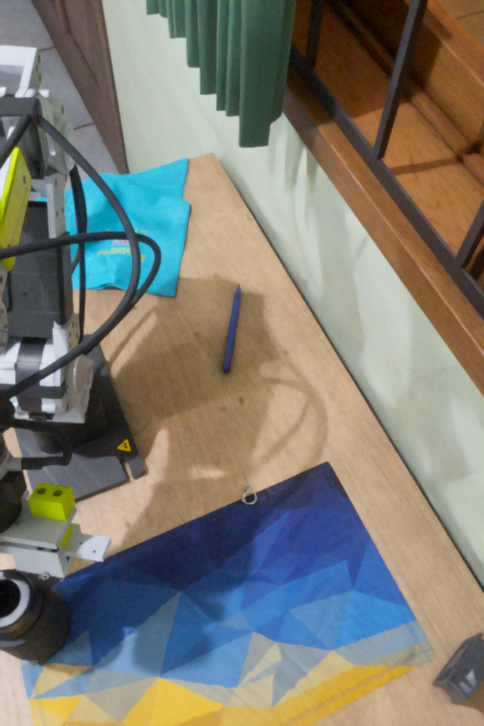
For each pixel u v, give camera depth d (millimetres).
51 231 633
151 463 827
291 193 914
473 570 814
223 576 762
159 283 955
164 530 787
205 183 1058
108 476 806
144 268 968
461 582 767
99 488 798
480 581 807
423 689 713
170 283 957
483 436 684
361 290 821
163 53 1227
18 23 2406
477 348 623
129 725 688
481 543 770
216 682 709
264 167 970
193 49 797
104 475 806
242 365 898
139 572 762
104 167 2080
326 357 908
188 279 965
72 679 707
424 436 805
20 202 518
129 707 696
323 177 808
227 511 799
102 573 760
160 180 1052
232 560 771
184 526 789
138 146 1705
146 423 853
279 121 867
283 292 959
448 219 697
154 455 832
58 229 643
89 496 803
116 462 815
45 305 657
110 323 515
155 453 833
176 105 1268
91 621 735
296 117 799
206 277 968
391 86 629
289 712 698
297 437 849
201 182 1058
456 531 818
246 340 918
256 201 1051
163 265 974
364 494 815
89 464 812
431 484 835
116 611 741
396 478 826
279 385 885
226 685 708
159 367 893
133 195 1015
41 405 692
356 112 772
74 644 723
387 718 698
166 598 749
